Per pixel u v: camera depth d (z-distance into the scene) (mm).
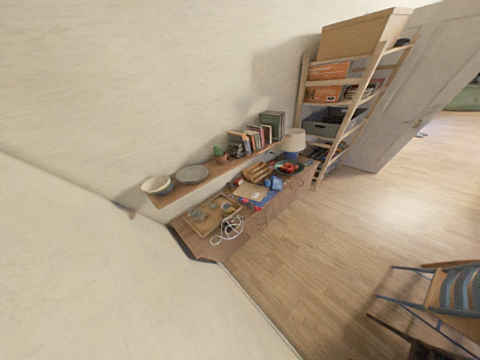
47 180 505
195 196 1175
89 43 446
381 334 987
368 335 991
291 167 1367
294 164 1448
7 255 254
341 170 2364
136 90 577
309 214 1803
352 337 994
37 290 245
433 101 1333
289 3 766
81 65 460
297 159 1565
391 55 1319
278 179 1308
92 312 279
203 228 1035
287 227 1707
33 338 201
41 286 254
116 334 279
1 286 218
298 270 1350
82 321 257
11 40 370
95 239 445
